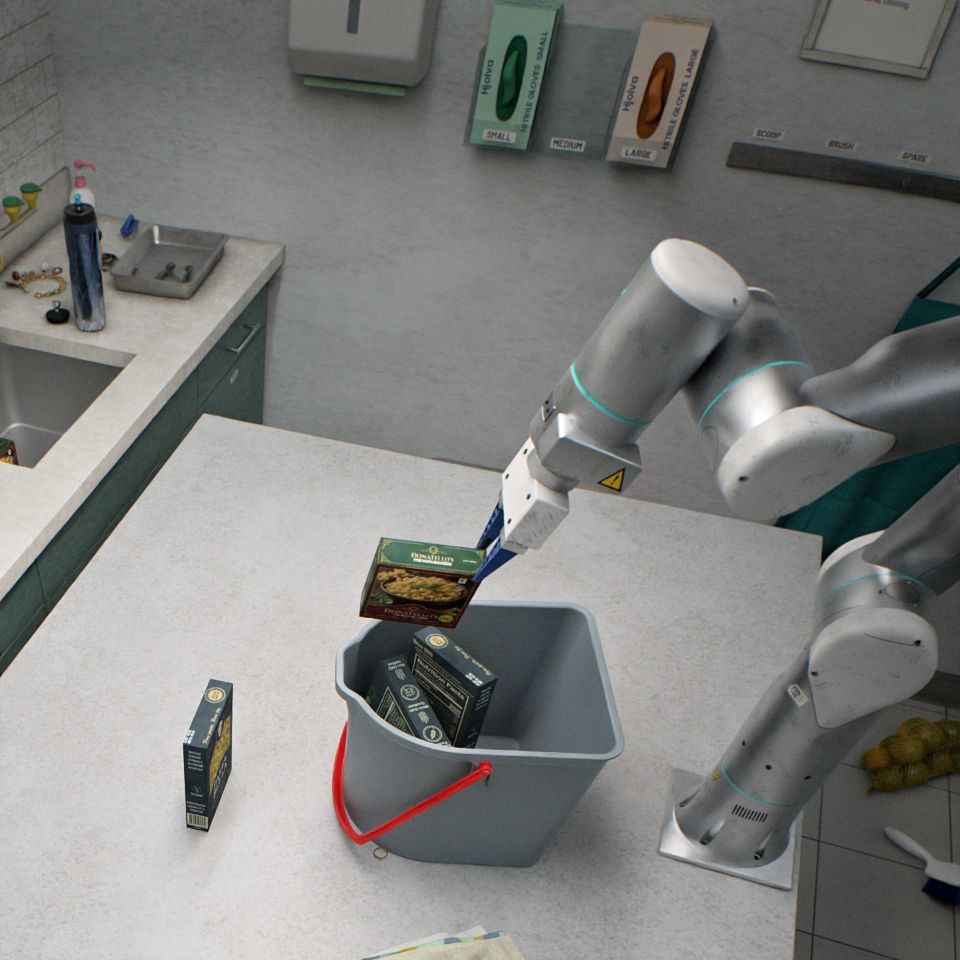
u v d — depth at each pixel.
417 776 1.220
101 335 2.147
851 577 1.094
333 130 2.184
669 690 1.574
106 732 1.540
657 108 1.853
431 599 1.174
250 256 2.372
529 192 2.128
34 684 1.609
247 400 2.613
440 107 2.073
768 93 1.843
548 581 1.746
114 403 1.975
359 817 1.386
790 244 2.016
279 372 2.677
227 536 1.845
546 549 1.802
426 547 1.119
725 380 0.846
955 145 1.785
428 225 2.256
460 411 2.561
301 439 2.042
